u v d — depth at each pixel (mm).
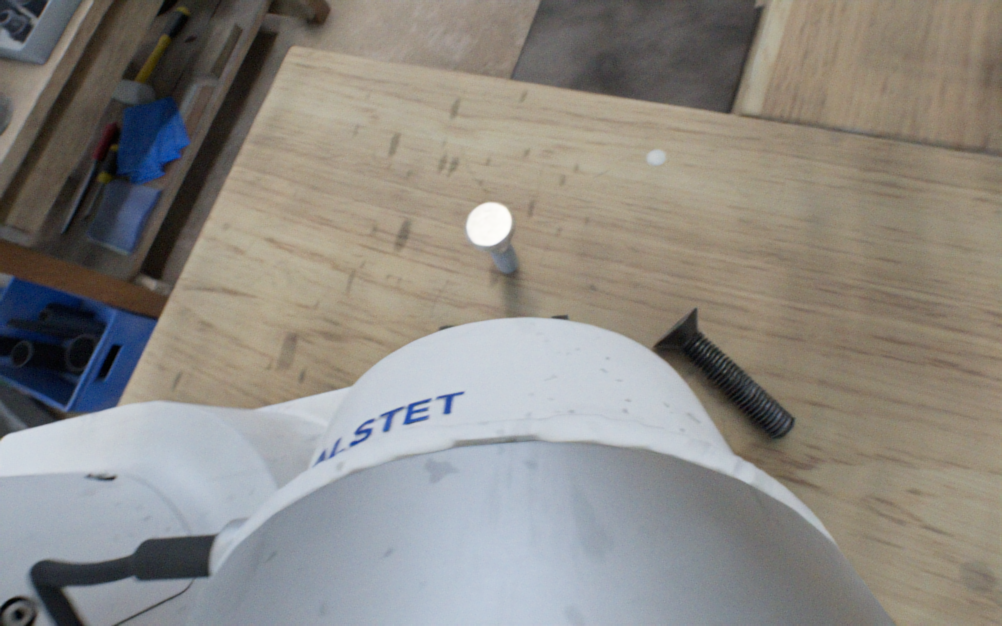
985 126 204
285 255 264
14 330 1270
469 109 262
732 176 222
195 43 1365
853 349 194
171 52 1377
